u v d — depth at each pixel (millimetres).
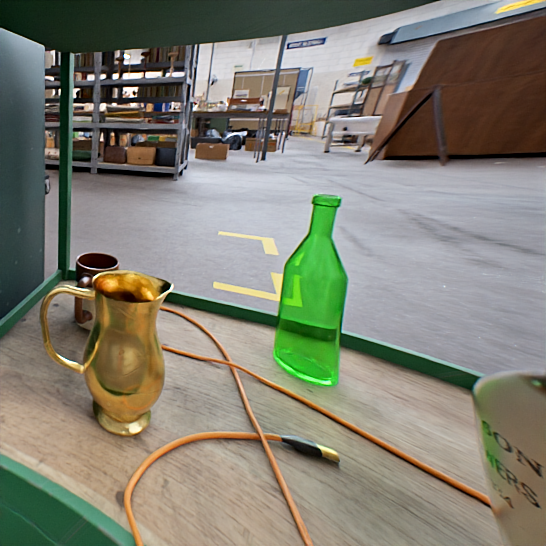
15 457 439
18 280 844
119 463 434
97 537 360
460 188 3253
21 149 794
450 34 13813
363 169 4425
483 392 381
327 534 414
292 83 10683
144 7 461
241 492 423
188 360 609
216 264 1504
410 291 1368
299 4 474
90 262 741
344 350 667
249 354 631
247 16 508
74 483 413
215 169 4359
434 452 524
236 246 1723
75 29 576
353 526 427
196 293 1251
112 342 440
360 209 2497
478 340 1145
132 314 423
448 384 639
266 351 642
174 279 1354
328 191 3093
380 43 14056
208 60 16464
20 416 492
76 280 692
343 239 1872
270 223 2118
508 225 2252
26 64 779
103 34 607
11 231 791
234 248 1696
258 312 722
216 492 418
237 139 7121
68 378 561
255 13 496
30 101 809
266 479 439
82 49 739
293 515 414
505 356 1100
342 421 521
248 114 5058
